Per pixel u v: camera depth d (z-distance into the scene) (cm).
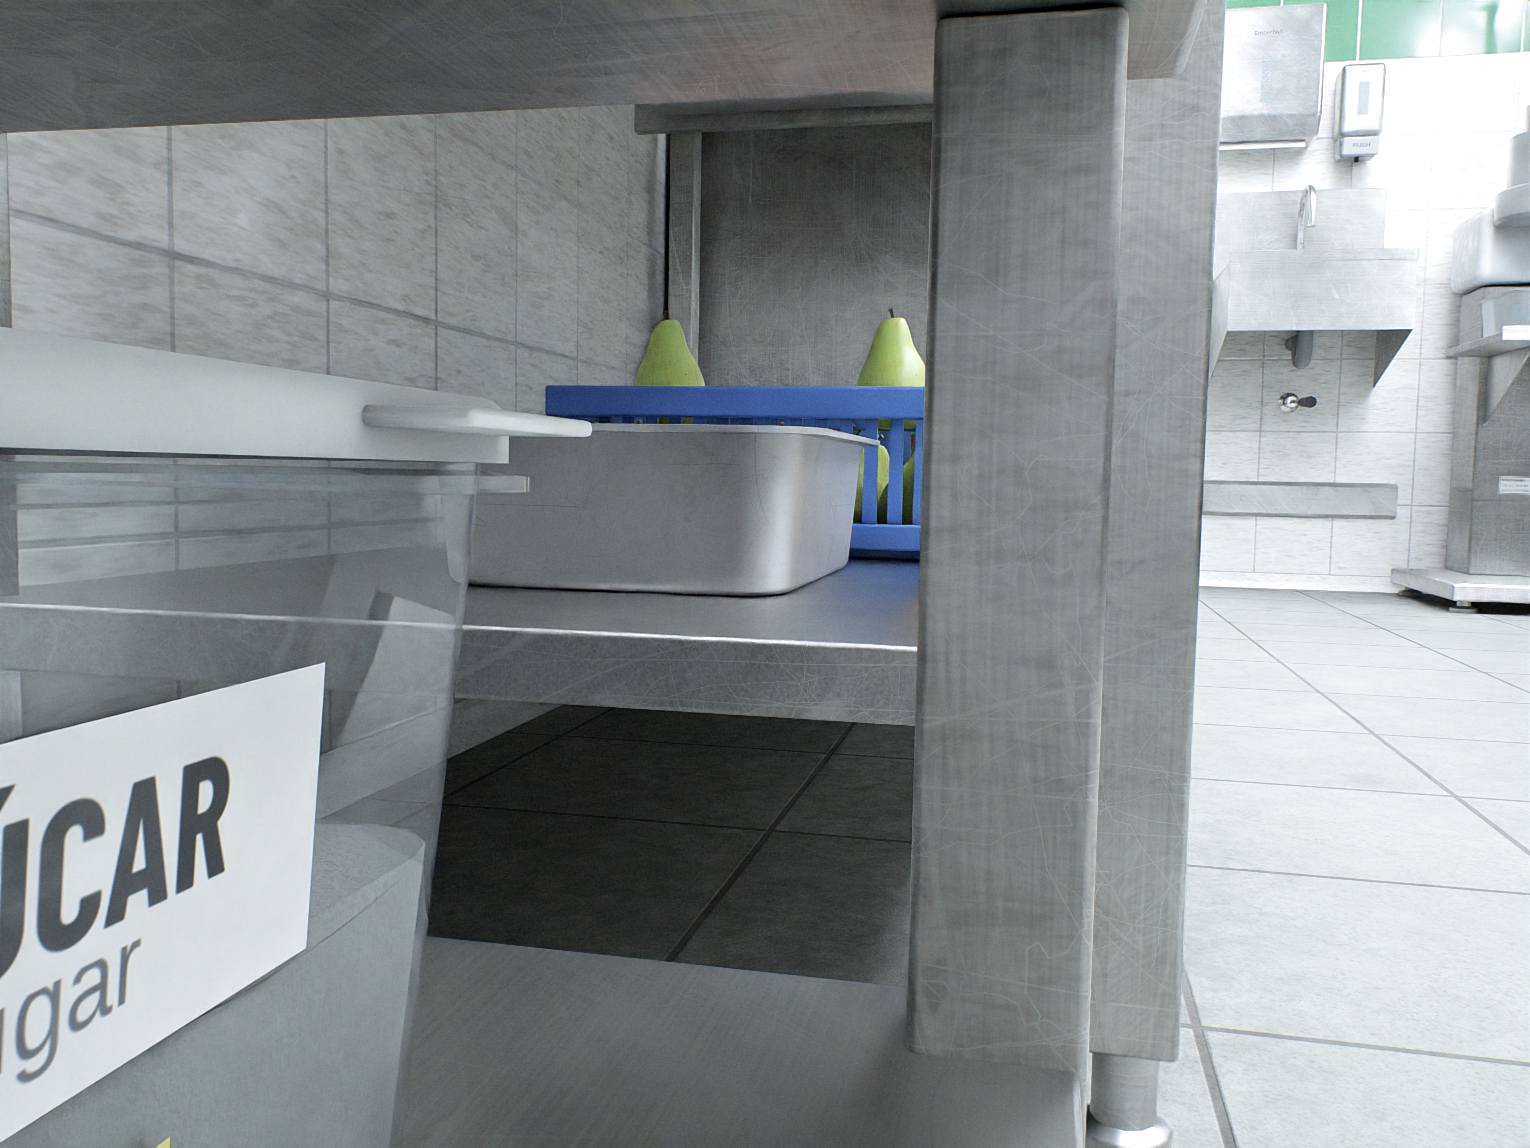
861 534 109.4
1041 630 29.8
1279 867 96.5
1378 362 343.1
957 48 29.4
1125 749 52.2
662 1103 28.5
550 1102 28.5
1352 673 196.8
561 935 79.5
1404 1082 62.2
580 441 74.6
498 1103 28.4
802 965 75.4
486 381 140.6
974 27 29.2
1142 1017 52.8
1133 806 52.3
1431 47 339.5
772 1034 32.1
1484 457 319.5
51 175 78.8
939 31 29.5
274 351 101.9
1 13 30.7
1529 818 112.4
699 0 28.9
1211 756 135.1
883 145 194.2
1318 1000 71.8
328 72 34.7
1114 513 51.6
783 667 55.3
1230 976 75.0
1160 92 50.2
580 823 104.8
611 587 75.8
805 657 55.1
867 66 33.3
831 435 75.2
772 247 199.0
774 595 75.6
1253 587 355.6
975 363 29.8
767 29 30.7
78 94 37.3
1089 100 28.8
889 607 69.9
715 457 73.0
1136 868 52.4
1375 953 79.2
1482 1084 62.2
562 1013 33.1
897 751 134.6
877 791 117.3
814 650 54.9
